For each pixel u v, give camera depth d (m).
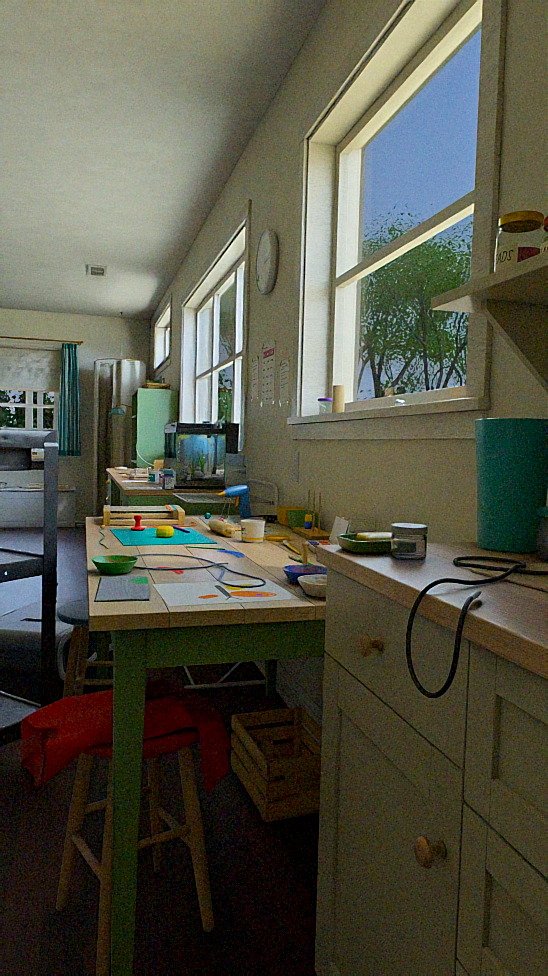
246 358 3.424
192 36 2.569
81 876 1.575
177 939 1.383
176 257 5.627
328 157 2.542
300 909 1.482
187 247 5.333
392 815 0.929
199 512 3.325
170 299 6.387
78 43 2.633
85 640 2.384
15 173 3.937
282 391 2.823
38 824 1.784
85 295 7.187
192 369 5.688
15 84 2.950
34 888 1.529
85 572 5.222
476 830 0.718
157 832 1.567
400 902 0.904
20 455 1.964
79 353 8.291
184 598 1.244
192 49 2.654
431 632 0.814
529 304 1.118
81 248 5.436
